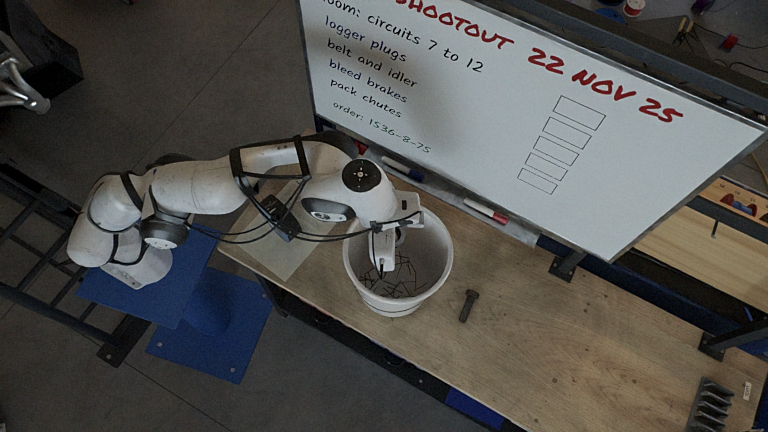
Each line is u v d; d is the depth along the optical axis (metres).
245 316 2.456
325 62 1.339
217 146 2.815
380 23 1.118
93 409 2.299
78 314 2.456
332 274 1.613
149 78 2.975
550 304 1.591
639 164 1.066
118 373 2.359
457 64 1.099
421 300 1.434
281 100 2.936
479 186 1.445
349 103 1.439
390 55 1.186
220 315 2.301
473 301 1.565
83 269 1.917
